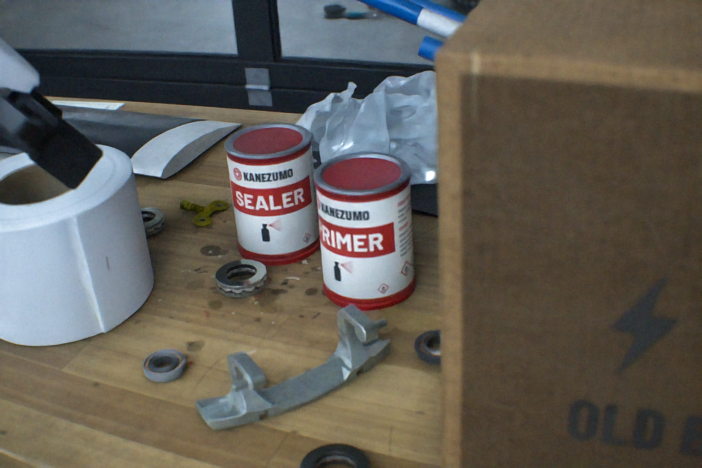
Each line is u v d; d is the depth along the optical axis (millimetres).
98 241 642
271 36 1914
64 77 2210
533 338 403
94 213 632
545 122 351
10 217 623
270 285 716
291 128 748
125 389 608
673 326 373
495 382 423
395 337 641
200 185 894
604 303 380
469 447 450
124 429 570
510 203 374
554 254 378
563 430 423
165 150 924
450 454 457
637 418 402
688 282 360
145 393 603
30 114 577
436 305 673
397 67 1840
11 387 616
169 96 2102
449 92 360
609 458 421
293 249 741
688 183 339
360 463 513
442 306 414
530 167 363
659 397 393
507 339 409
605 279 375
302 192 725
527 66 342
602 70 331
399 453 534
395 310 672
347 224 643
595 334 390
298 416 572
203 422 572
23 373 630
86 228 630
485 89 354
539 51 348
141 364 633
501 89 351
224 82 2019
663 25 374
